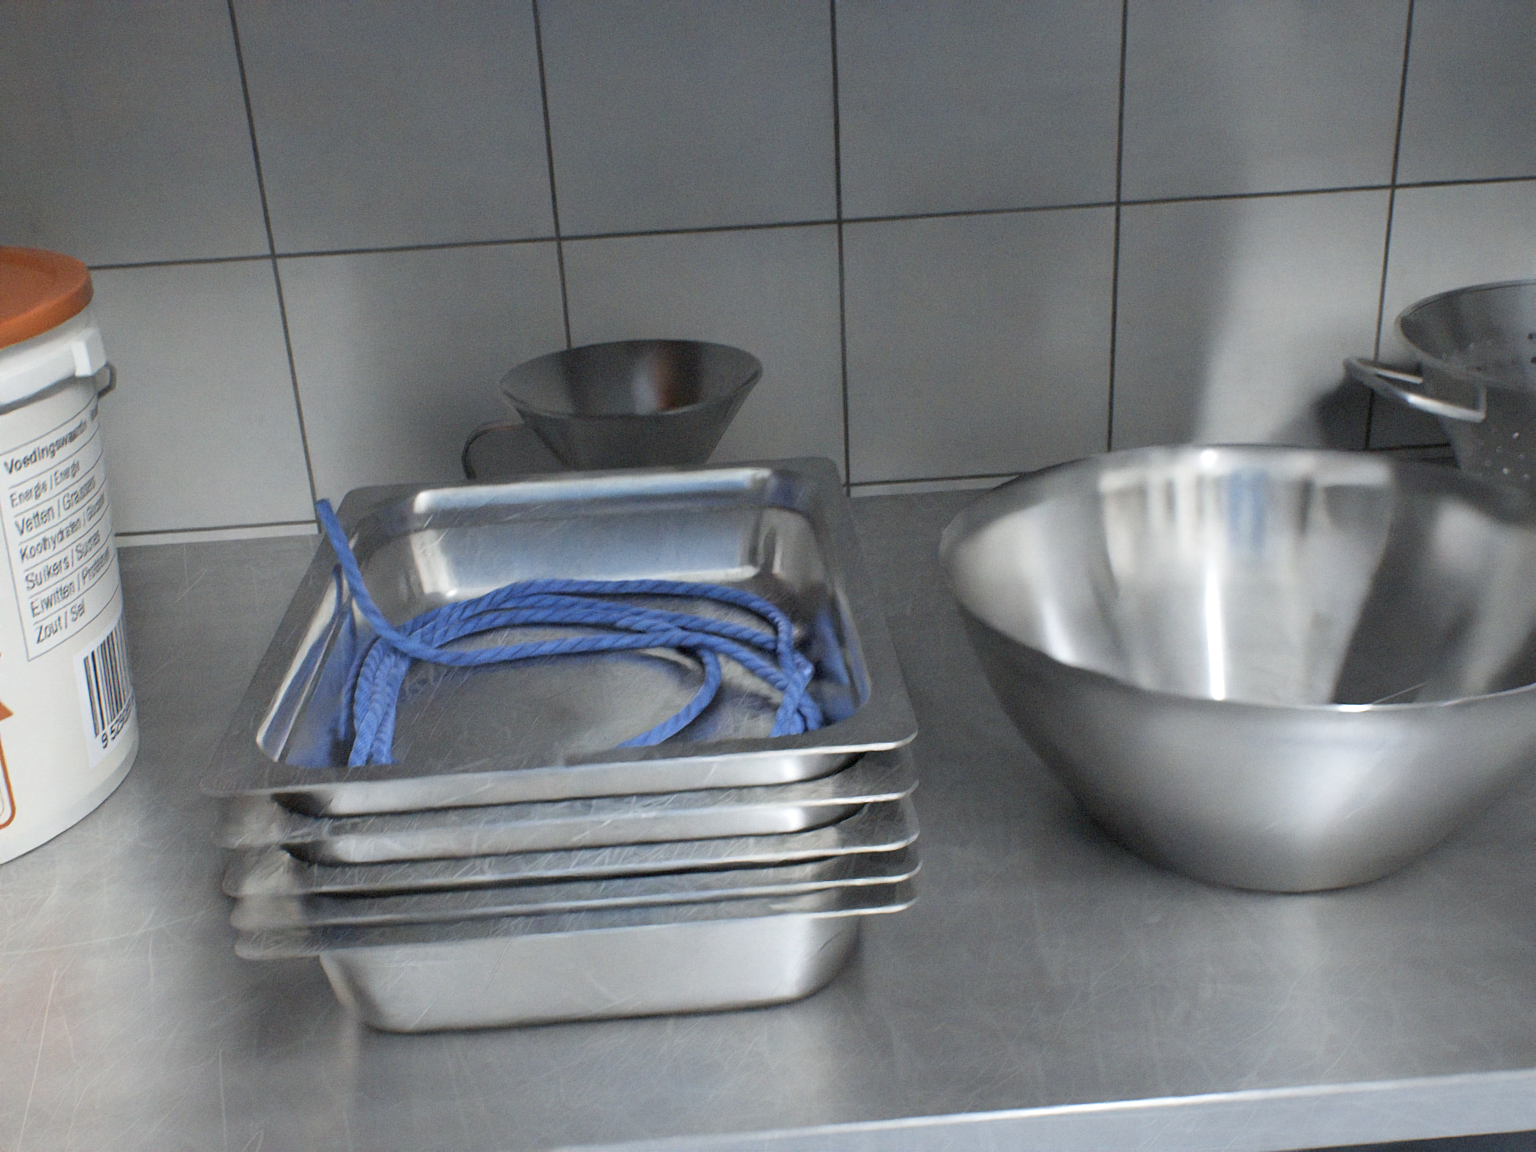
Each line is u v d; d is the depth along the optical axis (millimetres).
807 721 731
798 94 1130
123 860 809
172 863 804
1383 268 1202
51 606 798
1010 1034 656
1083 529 886
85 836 831
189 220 1139
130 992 710
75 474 804
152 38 1091
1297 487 887
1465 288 1104
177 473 1211
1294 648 883
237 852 636
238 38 1094
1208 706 637
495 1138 616
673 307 1183
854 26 1114
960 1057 645
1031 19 1119
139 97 1105
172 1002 702
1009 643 698
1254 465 892
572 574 892
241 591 1115
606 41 1109
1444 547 843
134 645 1042
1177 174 1166
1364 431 1252
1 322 734
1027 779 836
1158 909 728
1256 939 704
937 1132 615
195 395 1188
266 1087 649
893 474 1243
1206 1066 633
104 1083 656
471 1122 625
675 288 1178
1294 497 888
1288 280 1202
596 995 661
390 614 860
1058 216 1173
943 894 747
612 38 1108
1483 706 628
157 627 1067
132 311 1162
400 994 654
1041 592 867
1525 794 799
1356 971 681
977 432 1234
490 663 824
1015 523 858
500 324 1181
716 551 893
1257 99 1149
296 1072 657
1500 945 692
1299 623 885
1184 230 1183
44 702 806
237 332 1172
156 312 1163
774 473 881
